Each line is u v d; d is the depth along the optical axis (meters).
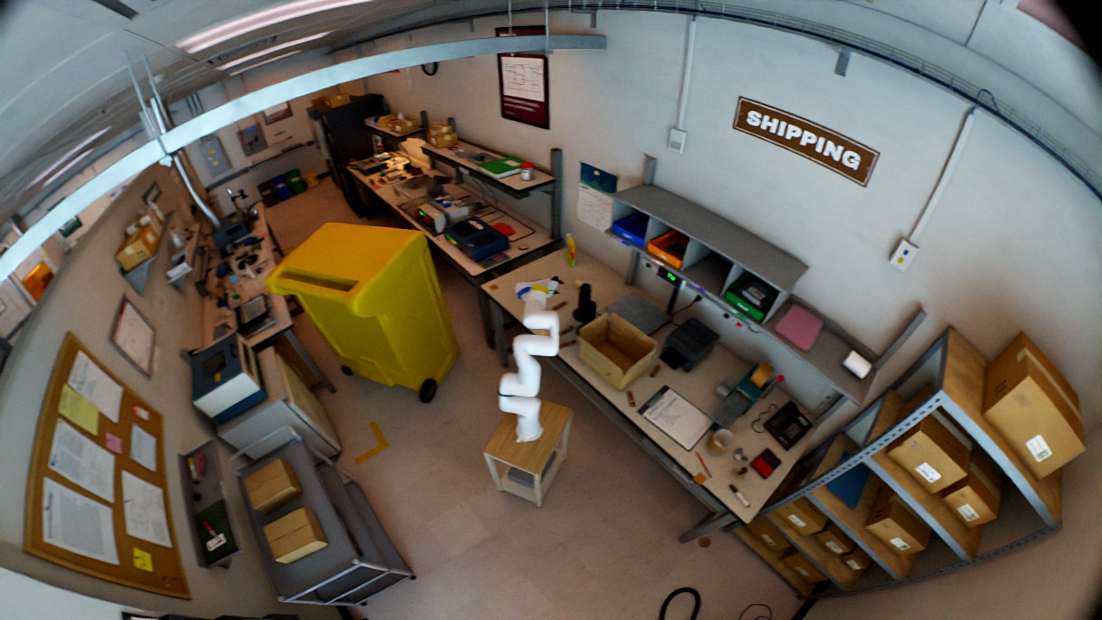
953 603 0.520
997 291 0.599
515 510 2.216
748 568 1.806
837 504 1.208
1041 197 0.329
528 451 1.737
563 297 2.231
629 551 1.990
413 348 2.427
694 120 1.352
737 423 1.602
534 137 2.277
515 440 1.779
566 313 2.138
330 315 2.238
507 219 2.888
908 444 0.846
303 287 1.859
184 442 1.314
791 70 0.876
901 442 0.880
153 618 0.458
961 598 0.499
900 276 0.947
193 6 0.406
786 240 1.325
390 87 3.582
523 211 2.908
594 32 1.402
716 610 1.653
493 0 1.685
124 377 1.035
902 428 0.802
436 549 2.037
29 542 0.235
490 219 2.900
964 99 0.394
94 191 0.588
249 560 1.239
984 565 0.500
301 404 2.075
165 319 1.653
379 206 4.778
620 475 2.348
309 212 5.252
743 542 1.876
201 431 1.540
